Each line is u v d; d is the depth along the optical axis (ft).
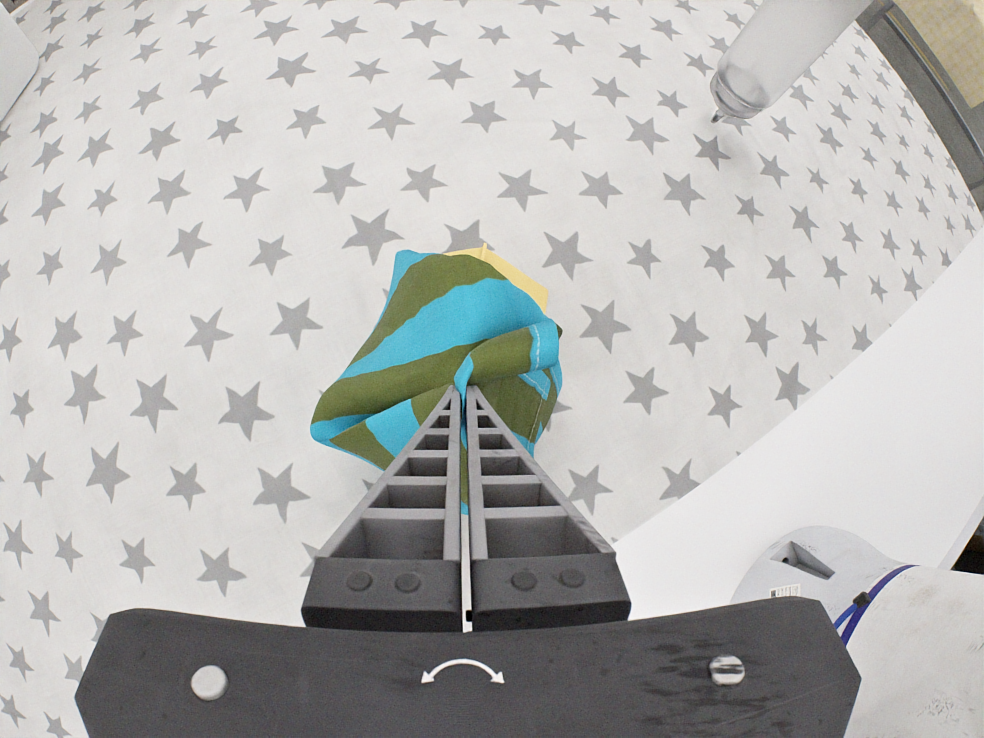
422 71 1.252
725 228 1.315
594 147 1.289
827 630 0.206
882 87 1.692
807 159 1.446
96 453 0.937
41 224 0.991
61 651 0.810
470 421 0.470
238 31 1.192
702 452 1.182
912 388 1.365
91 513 0.908
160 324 1.021
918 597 0.684
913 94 5.612
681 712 0.169
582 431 1.141
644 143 1.322
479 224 1.191
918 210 1.549
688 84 1.407
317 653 0.194
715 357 1.233
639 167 1.301
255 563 0.970
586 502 1.114
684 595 1.113
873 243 1.439
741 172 1.369
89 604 0.861
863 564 0.921
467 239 1.179
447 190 1.194
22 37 0.885
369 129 1.193
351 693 0.176
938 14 2.195
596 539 0.296
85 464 0.926
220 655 0.182
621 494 1.130
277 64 1.189
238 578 0.956
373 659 0.195
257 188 1.117
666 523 1.138
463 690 0.183
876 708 0.596
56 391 0.938
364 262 1.129
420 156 1.200
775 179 1.393
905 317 1.414
